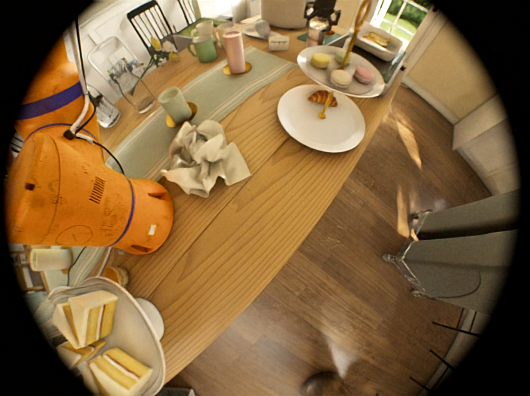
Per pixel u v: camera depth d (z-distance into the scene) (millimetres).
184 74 500
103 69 1001
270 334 887
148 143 414
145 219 276
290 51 519
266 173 376
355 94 237
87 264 321
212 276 319
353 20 1261
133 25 868
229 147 347
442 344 714
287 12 490
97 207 169
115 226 208
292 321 907
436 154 1205
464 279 400
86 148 173
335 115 413
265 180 371
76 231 143
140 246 306
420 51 1037
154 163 394
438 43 828
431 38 839
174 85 484
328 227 1066
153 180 380
